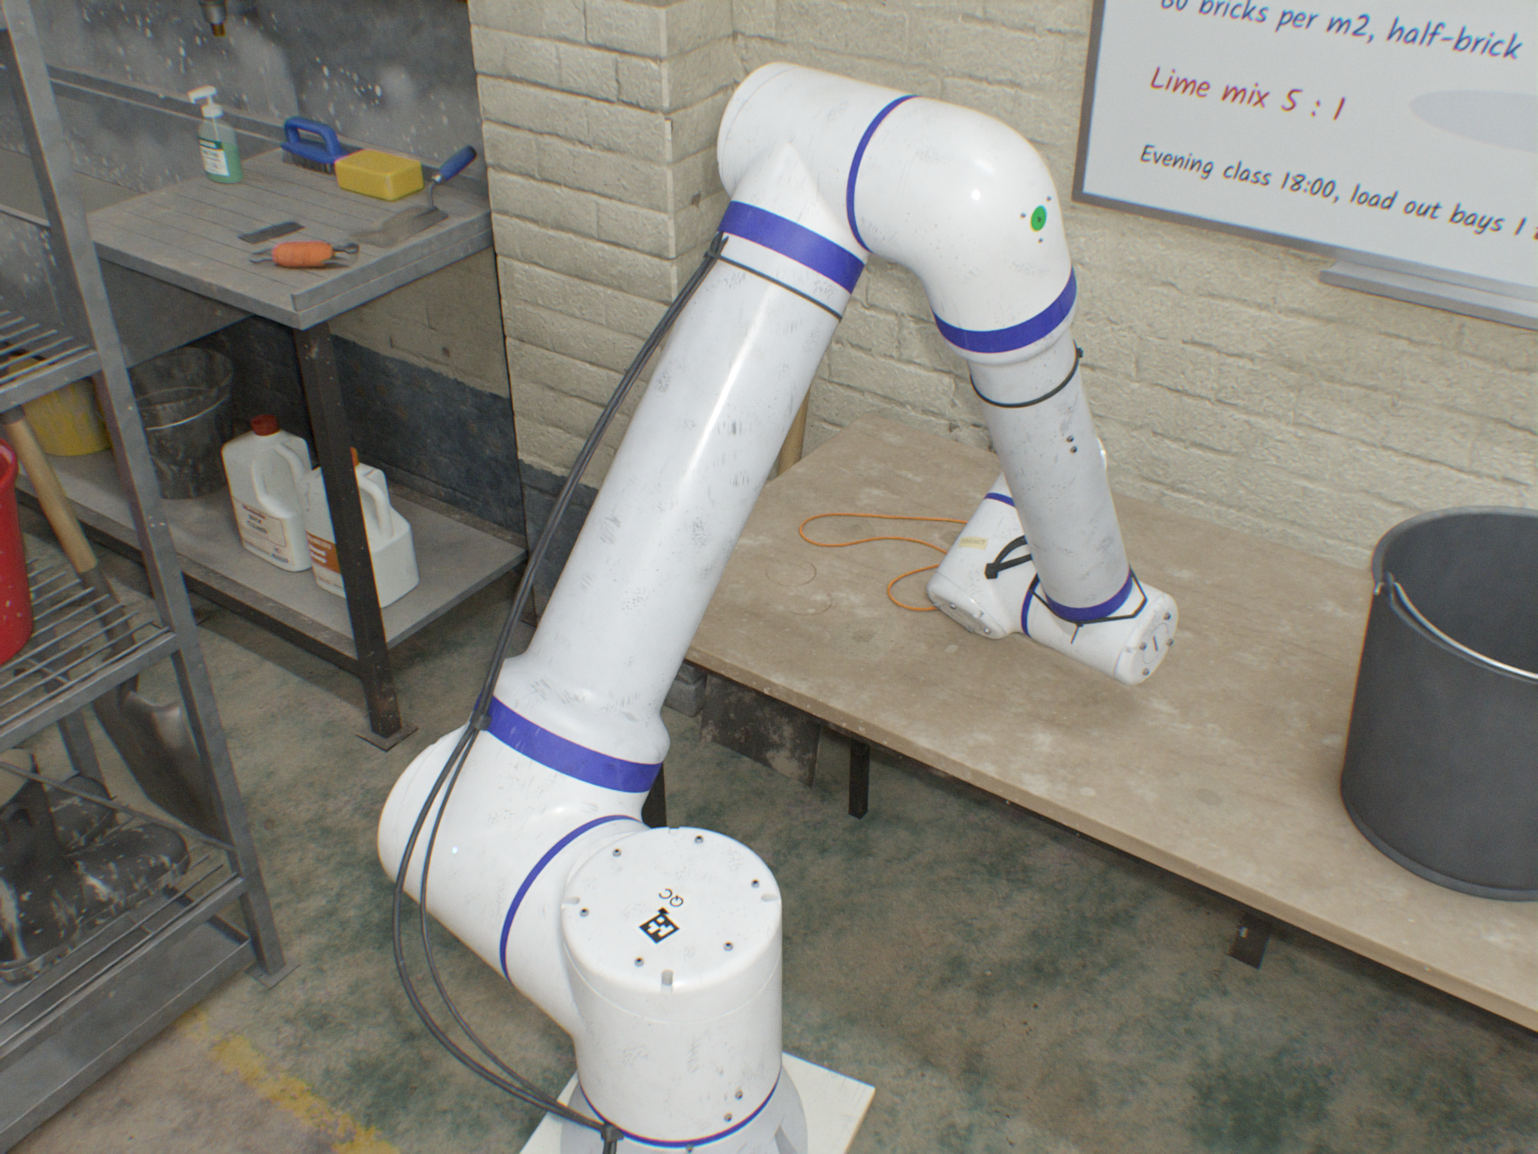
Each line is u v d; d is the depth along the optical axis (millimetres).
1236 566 1882
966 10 2025
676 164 2248
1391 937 1378
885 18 2101
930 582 1603
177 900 2374
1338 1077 2147
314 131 2760
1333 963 2319
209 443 3119
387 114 2775
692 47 2187
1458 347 1850
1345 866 1453
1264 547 1917
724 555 1189
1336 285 1903
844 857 2519
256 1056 2197
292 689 2908
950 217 1061
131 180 3300
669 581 1161
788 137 1137
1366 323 1903
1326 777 1558
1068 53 1969
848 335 2399
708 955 1033
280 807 2634
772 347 1144
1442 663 1314
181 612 1946
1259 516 2118
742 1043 1072
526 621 3075
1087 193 2025
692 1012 1029
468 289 2890
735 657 1738
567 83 2274
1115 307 2099
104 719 2496
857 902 2434
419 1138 2080
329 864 2518
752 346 1141
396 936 1121
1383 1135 2068
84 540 2250
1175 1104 2113
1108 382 2161
